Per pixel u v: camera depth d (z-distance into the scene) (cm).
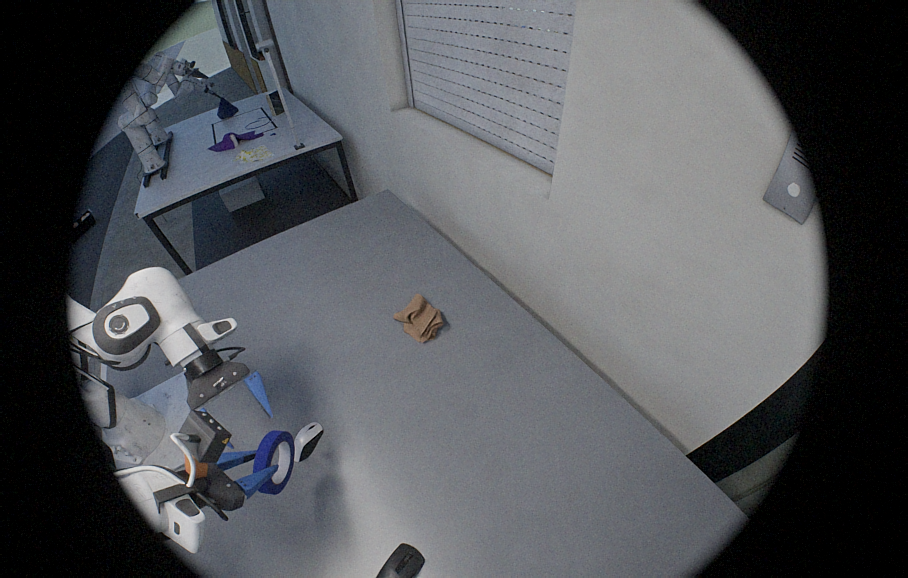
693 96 50.3
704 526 58.9
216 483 44.0
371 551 62.3
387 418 82.0
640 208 70.1
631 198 70.9
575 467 71.0
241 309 110.4
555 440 75.5
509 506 66.8
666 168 60.9
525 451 74.4
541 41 81.4
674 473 67.6
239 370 59.1
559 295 109.2
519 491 68.7
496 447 75.5
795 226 44.8
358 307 107.6
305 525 65.9
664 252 69.8
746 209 51.3
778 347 55.1
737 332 62.1
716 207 55.9
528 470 71.5
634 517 62.7
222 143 210.6
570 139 77.3
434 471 72.8
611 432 75.5
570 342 116.0
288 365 94.2
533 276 116.8
